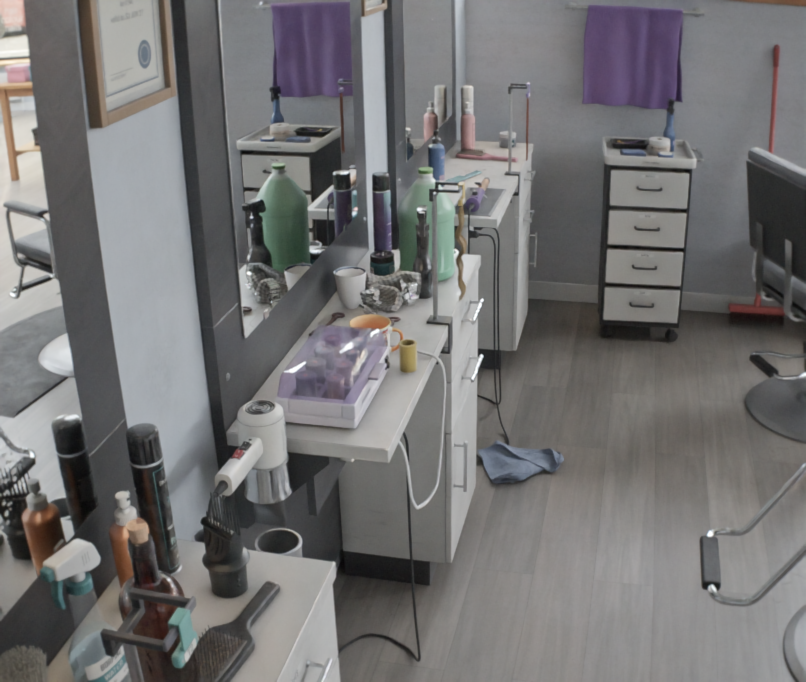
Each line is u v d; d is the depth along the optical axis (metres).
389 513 2.723
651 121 4.305
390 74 2.985
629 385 3.923
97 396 1.398
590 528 3.036
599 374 4.020
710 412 3.697
